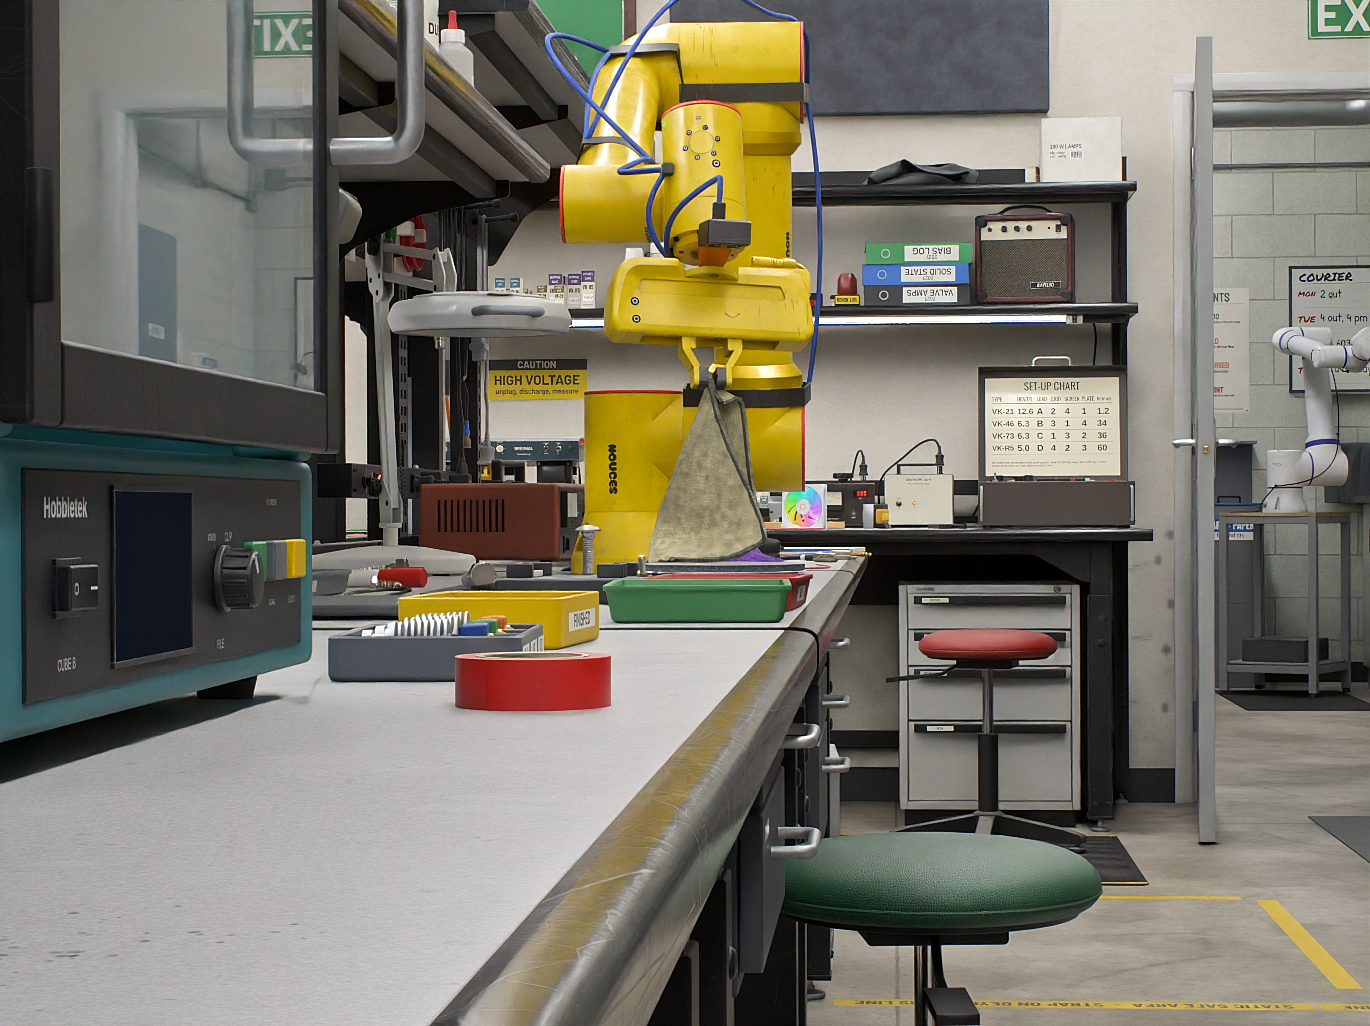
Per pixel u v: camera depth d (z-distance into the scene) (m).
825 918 2.548
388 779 0.741
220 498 0.939
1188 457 7.696
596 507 3.076
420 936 0.467
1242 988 4.732
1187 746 7.697
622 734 0.886
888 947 5.189
